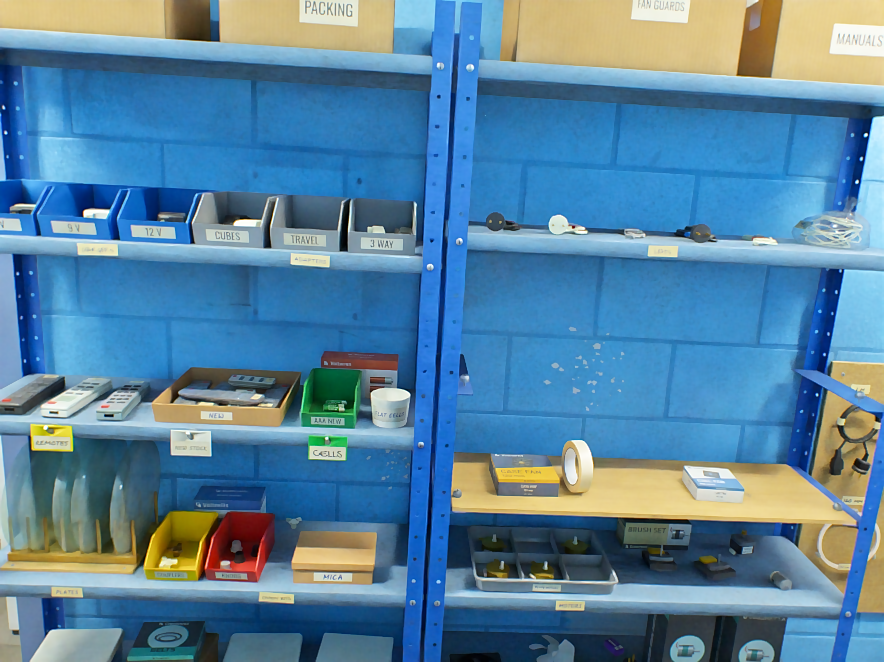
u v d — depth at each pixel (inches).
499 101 60.62
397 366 61.47
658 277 64.73
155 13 47.02
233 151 60.73
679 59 49.06
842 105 60.82
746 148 62.33
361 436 53.95
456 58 58.81
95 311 63.51
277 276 63.40
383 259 50.85
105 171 60.72
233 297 63.71
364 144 61.06
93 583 56.41
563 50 48.64
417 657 58.60
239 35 47.79
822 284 64.55
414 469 54.65
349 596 57.13
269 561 60.86
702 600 58.85
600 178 62.47
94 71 58.83
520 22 48.12
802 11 49.55
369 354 62.99
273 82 59.60
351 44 48.56
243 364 65.21
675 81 48.73
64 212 53.38
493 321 65.10
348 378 60.11
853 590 58.67
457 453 66.24
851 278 65.47
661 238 55.54
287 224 56.87
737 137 62.07
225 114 60.04
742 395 67.78
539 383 66.73
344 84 58.89
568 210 63.01
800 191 63.43
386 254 51.75
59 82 58.95
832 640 74.62
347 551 59.46
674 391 67.40
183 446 52.95
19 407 53.52
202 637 64.66
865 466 67.26
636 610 58.44
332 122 60.53
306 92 59.88
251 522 63.02
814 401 66.63
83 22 47.06
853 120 61.22
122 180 60.96
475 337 65.46
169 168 60.87
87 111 59.54
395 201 58.86
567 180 62.40
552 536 65.54
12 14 46.85
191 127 60.17
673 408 67.80
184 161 60.78
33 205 54.45
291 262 50.60
